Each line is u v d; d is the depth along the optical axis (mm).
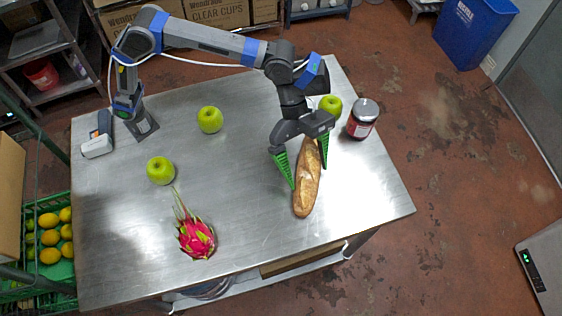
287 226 802
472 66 2237
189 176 857
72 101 2034
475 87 2202
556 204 1773
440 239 1665
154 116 946
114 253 752
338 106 901
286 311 1484
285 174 770
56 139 1889
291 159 890
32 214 1031
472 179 1842
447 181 1831
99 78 1913
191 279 733
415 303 1507
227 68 2186
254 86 1008
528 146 1976
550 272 1358
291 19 2311
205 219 804
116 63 657
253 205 825
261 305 1494
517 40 1898
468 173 1861
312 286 1543
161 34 581
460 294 1525
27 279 585
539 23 1677
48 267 975
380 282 1557
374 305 1503
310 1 2268
